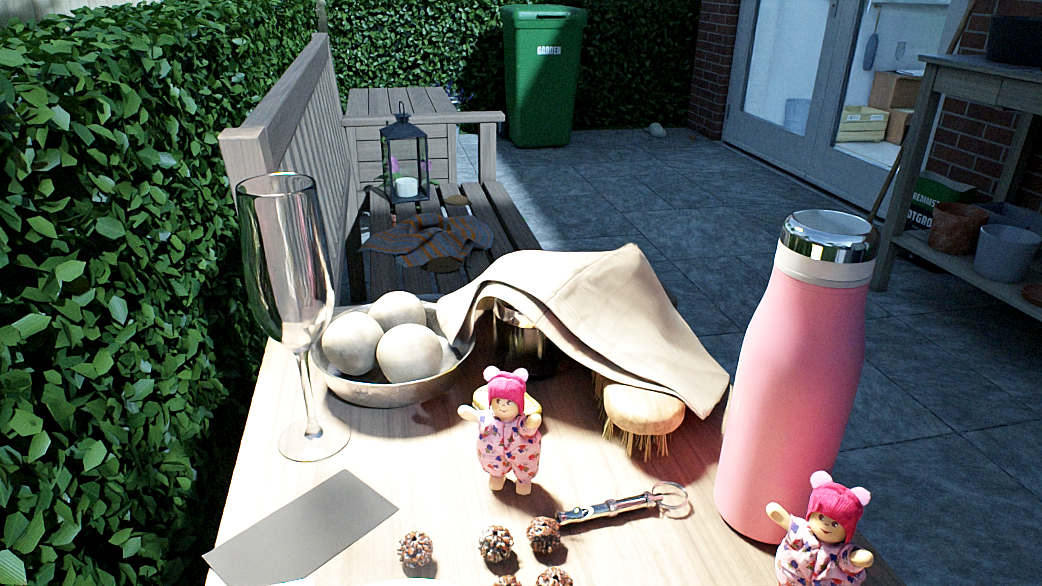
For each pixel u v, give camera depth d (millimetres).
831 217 372
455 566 415
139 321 966
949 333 2158
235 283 1642
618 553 426
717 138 4622
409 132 1919
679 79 5008
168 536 1096
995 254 1973
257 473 488
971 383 1888
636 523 450
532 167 3918
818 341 365
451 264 1558
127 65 1103
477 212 1922
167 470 1184
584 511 453
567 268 582
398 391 534
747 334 405
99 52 1073
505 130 4486
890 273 2412
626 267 617
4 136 658
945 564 1295
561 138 4317
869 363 1988
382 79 4483
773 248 2817
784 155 3904
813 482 358
